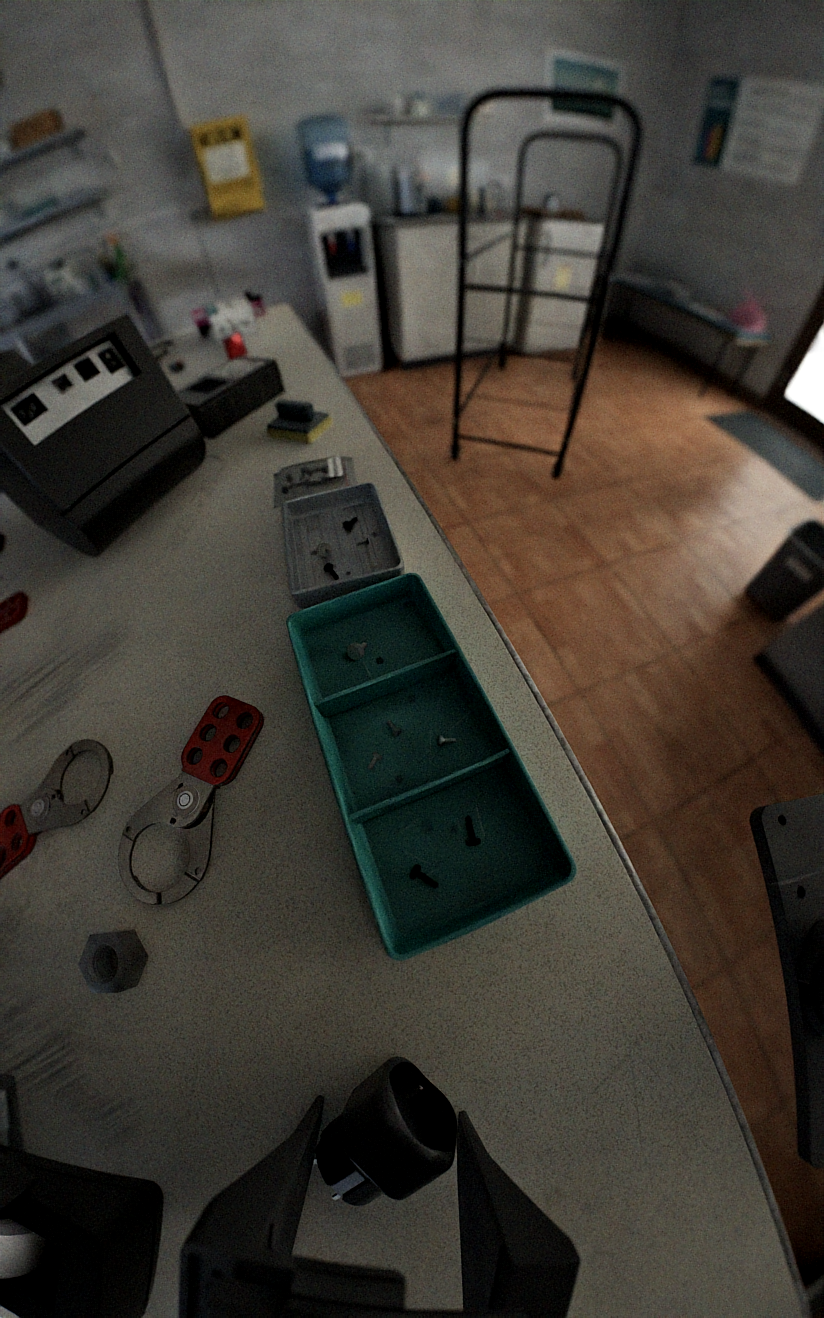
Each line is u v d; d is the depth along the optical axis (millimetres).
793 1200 319
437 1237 91
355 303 1877
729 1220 73
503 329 1998
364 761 210
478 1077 132
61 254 1318
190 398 397
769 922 693
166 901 174
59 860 189
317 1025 147
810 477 1554
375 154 1448
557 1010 144
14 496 296
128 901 178
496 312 2027
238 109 1098
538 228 1635
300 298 2013
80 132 883
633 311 2496
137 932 170
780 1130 431
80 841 196
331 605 243
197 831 194
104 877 185
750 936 686
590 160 1608
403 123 1334
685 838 829
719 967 665
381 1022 147
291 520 320
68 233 1266
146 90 885
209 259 1666
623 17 830
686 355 2263
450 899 171
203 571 304
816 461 1636
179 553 319
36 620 294
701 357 2167
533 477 1585
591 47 1009
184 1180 104
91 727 235
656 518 1416
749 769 893
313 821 199
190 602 287
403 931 165
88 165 1056
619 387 2055
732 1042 572
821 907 138
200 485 372
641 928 158
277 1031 146
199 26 715
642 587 1239
